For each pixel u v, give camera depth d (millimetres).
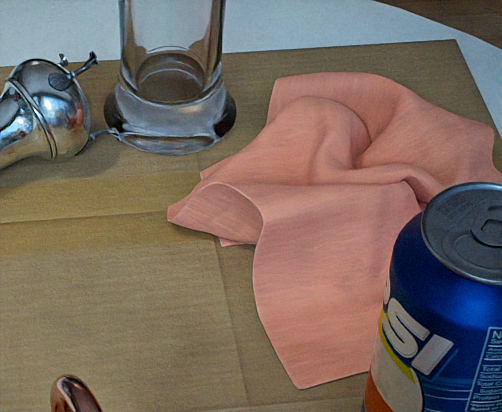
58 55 690
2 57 688
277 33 709
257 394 527
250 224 575
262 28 712
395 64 684
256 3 728
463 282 410
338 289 563
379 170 573
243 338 548
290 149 602
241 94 663
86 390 398
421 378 439
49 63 597
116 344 544
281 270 556
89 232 590
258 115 652
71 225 593
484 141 614
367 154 611
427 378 437
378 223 563
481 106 662
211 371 535
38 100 588
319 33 710
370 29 714
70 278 570
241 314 557
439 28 716
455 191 437
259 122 648
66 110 589
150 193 609
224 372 535
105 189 611
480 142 610
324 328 551
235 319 555
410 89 670
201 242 587
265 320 551
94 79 669
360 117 631
